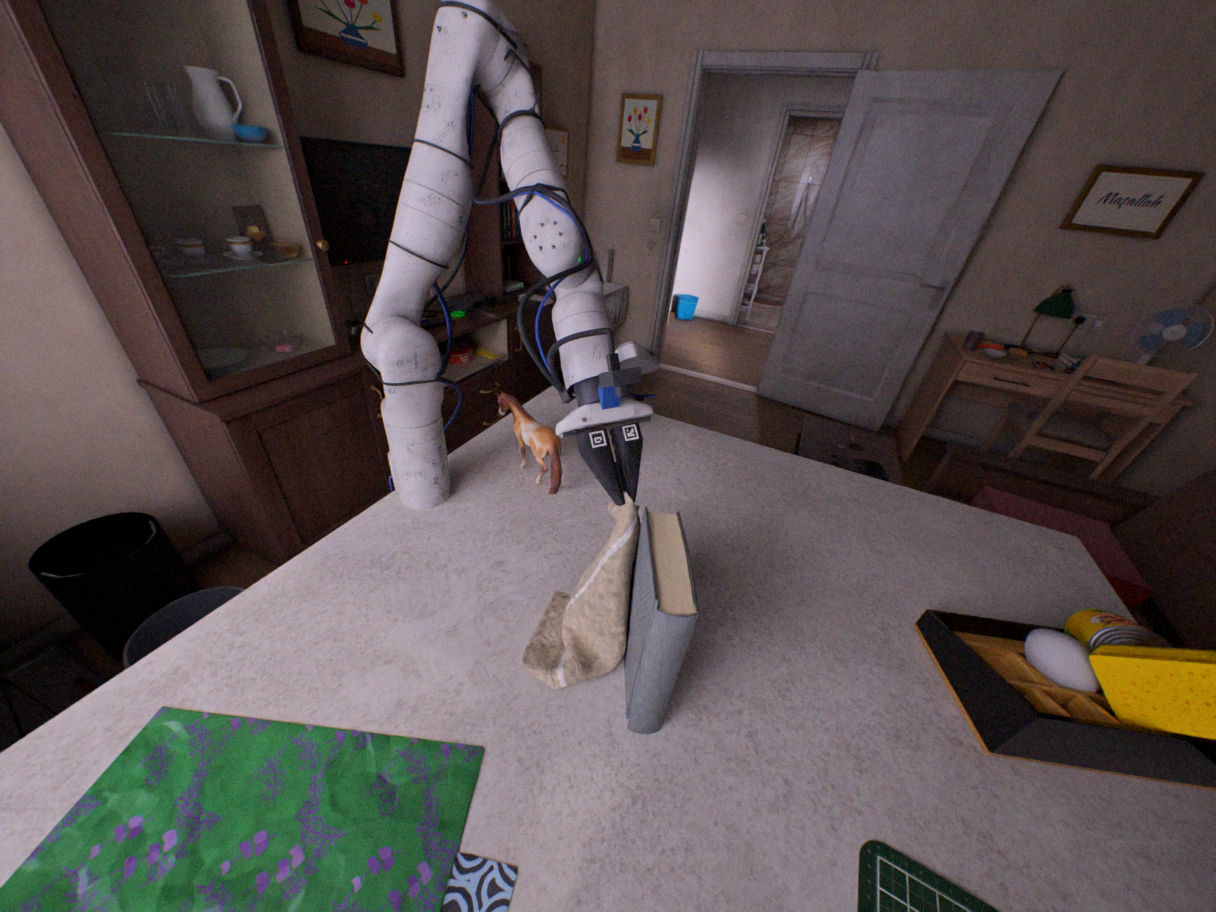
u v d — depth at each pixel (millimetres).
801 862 425
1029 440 2471
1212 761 474
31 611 1346
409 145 2000
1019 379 2424
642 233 3432
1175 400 2189
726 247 4935
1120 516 1686
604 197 3428
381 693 521
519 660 570
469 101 628
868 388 3115
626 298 3739
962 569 787
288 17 1465
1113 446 2336
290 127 1299
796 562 765
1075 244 2458
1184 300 2381
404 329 623
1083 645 541
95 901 361
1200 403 2169
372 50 1714
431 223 593
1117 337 2561
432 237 602
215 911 363
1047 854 448
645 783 468
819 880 415
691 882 406
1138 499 1656
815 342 3178
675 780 473
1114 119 2197
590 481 908
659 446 1049
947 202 2490
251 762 451
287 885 379
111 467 1411
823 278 2978
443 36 537
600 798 453
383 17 1713
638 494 886
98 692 494
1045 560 828
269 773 445
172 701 493
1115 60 2114
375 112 1818
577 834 427
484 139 2140
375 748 472
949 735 539
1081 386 2326
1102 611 599
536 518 799
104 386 1338
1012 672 579
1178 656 457
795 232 5914
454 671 551
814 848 435
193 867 383
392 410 670
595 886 398
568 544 752
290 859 393
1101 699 518
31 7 854
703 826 442
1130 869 443
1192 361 2288
